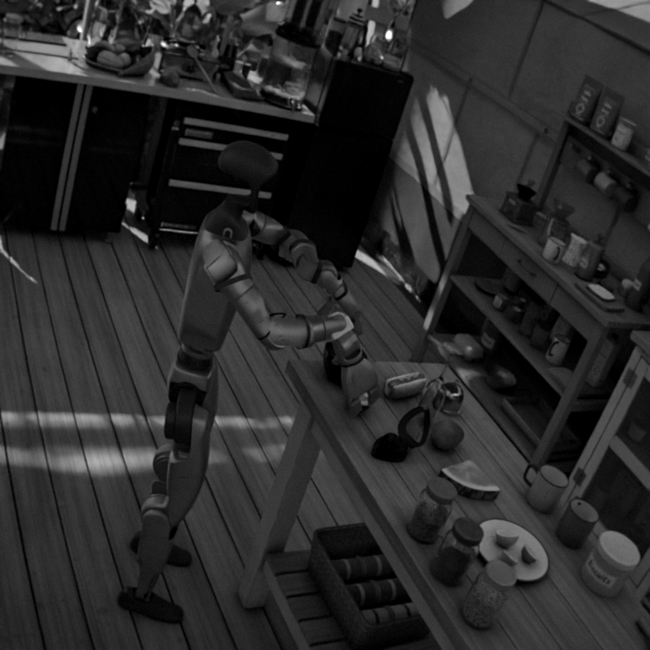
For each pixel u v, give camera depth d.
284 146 4.294
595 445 3.149
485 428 2.212
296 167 4.434
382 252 5.292
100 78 3.584
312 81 4.327
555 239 3.424
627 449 3.004
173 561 2.499
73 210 3.953
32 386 3.002
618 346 3.340
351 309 2.073
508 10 4.312
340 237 4.693
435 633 1.656
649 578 2.843
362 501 1.928
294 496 2.273
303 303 4.349
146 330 3.611
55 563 2.325
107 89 3.716
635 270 3.526
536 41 4.095
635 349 2.999
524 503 1.964
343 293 2.056
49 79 3.559
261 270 4.516
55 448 2.758
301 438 2.176
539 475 1.947
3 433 2.742
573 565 1.807
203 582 2.487
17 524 2.395
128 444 2.923
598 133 3.539
